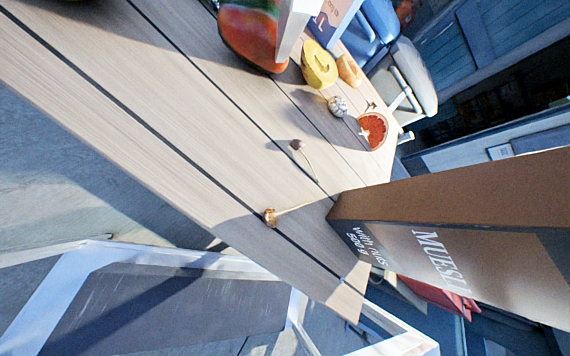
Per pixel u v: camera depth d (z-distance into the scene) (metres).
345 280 0.170
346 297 0.164
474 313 0.749
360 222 0.130
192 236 0.726
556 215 0.050
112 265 0.452
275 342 0.797
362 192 0.165
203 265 0.609
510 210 0.061
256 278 0.634
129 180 0.650
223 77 0.152
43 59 0.085
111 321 0.388
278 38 0.122
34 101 0.079
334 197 0.196
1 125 0.495
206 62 0.145
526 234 0.055
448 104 2.417
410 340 0.310
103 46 0.103
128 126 0.100
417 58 0.624
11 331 0.351
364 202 0.146
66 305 0.405
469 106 3.744
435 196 0.093
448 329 0.686
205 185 0.117
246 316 0.564
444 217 0.078
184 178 0.110
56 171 0.540
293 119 0.193
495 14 1.070
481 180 0.080
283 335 0.828
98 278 0.395
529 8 0.987
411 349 0.279
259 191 0.141
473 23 1.140
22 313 0.370
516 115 3.462
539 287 0.064
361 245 0.158
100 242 0.478
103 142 0.091
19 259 0.308
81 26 0.098
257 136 0.156
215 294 0.531
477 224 0.066
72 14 0.097
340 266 0.171
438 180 0.102
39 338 0.369
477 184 0.080
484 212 0.067
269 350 0.771
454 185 0.090
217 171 0.125
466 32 1.192
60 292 0.405
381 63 0.643
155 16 0.129
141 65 0.113
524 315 0.079
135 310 0.417
